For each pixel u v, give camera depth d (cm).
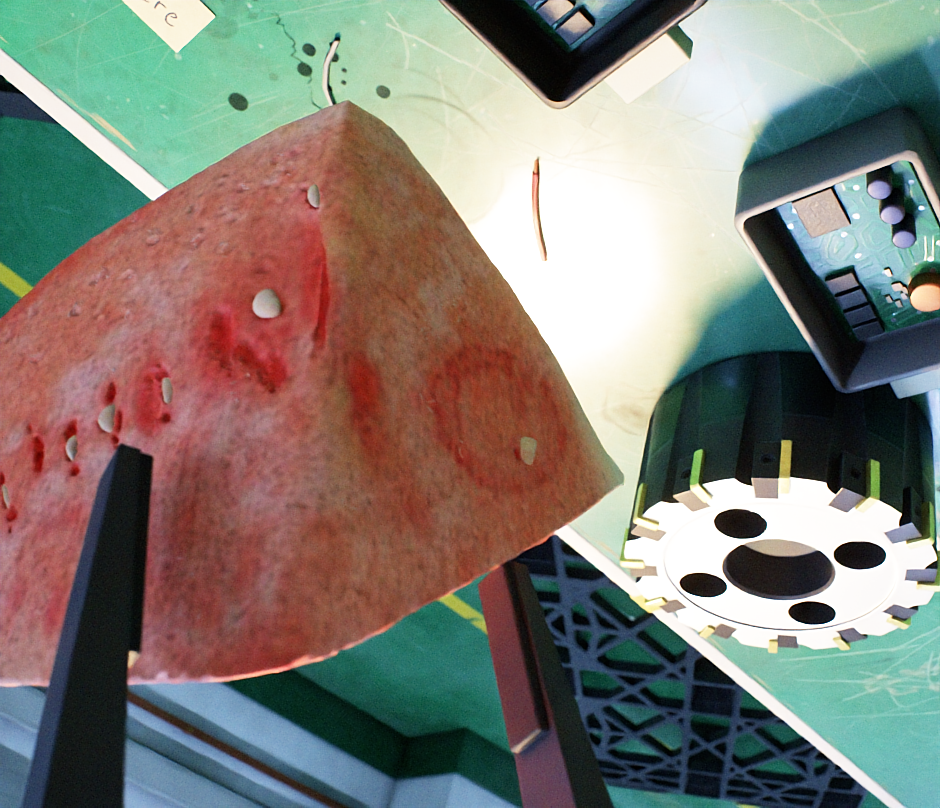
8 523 14.8
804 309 33.3
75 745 10.0
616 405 42.1
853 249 32.2
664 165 32.2
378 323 15.5
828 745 64.2
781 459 34.0
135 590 12.0
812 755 221.9
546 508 18.2
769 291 35.4
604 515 48.7
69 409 15.5
